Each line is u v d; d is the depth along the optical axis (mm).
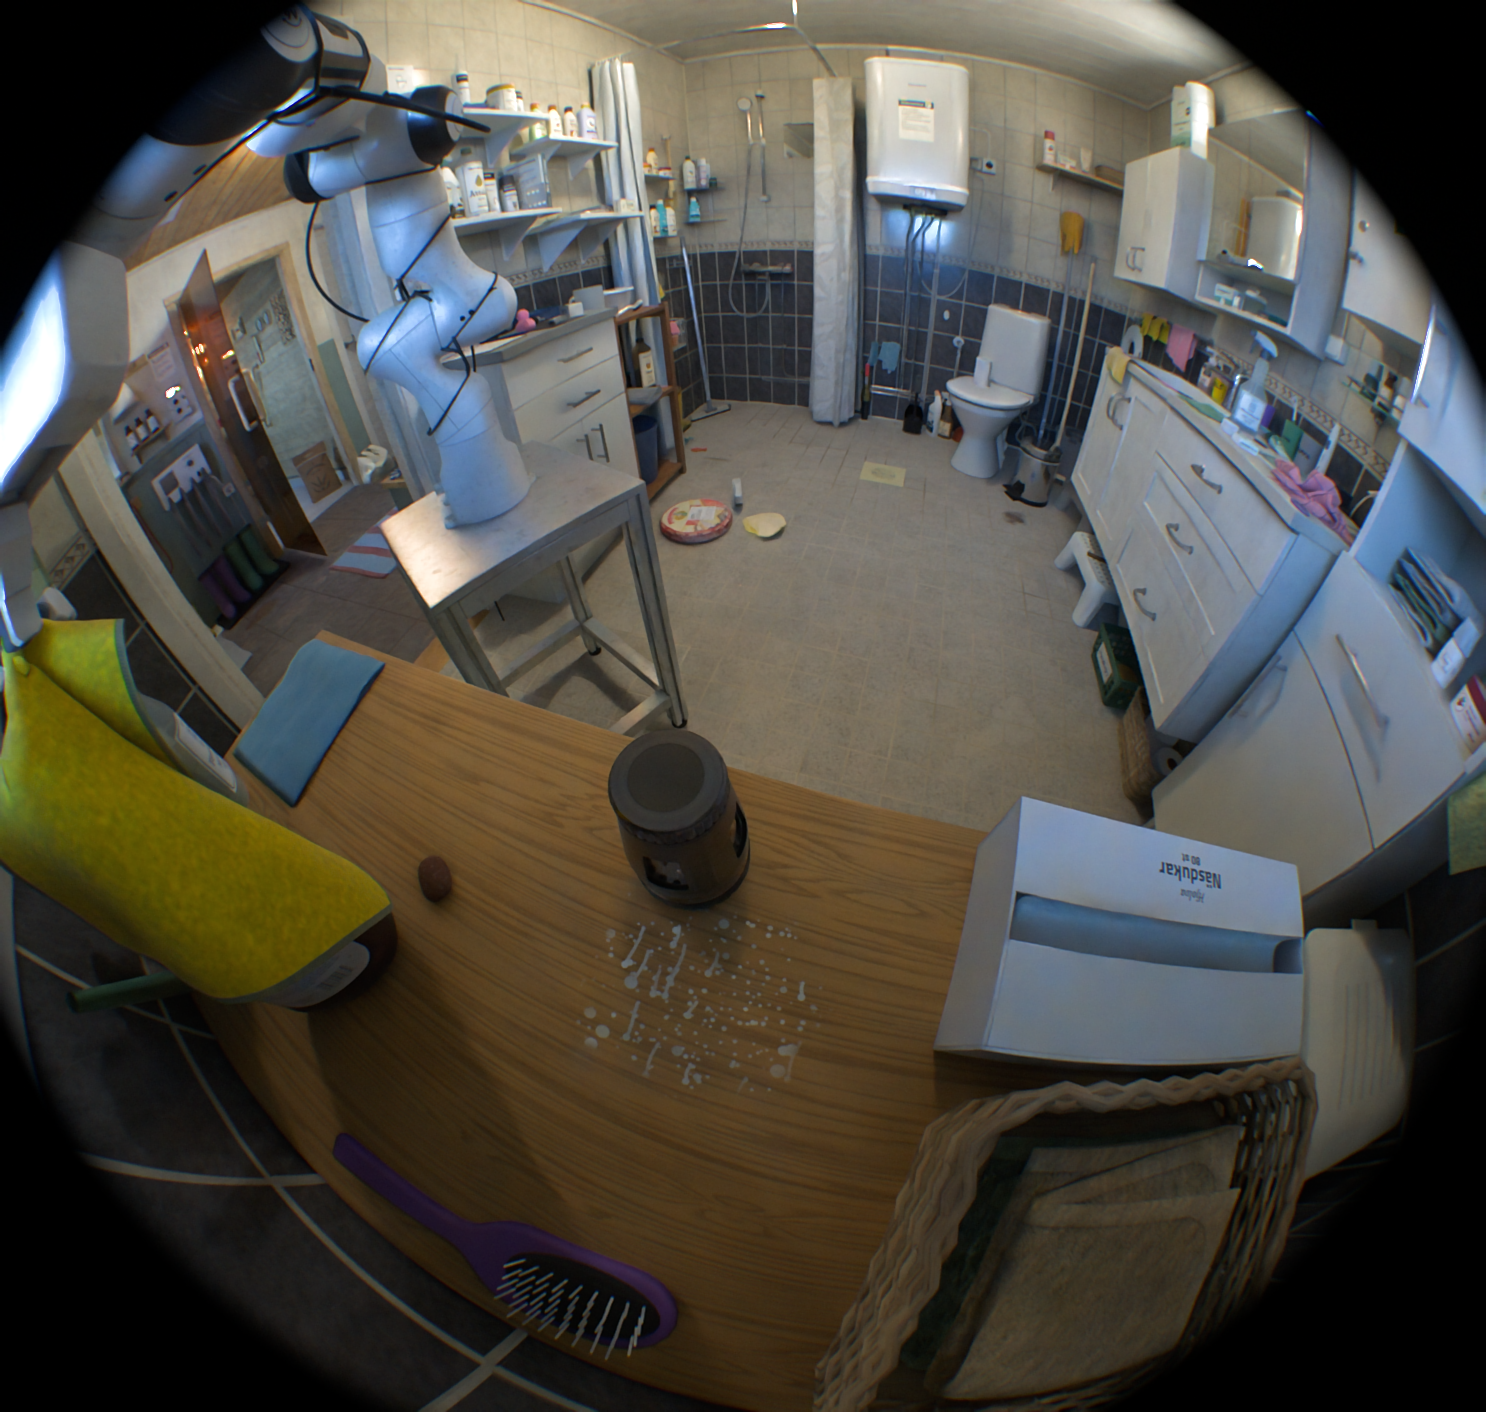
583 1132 166
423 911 240
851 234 1592
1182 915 153
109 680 75
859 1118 168
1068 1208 87
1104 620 1426
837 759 1159
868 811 275
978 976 176
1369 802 235
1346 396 332
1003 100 869
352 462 2566
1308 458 497
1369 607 264
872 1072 183
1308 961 232
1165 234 700
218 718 696
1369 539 262
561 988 216
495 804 288
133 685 85
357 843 266
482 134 668
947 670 1315
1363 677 263
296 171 150
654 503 1970
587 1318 83
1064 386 1957
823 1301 99
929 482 2032
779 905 244
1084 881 175
